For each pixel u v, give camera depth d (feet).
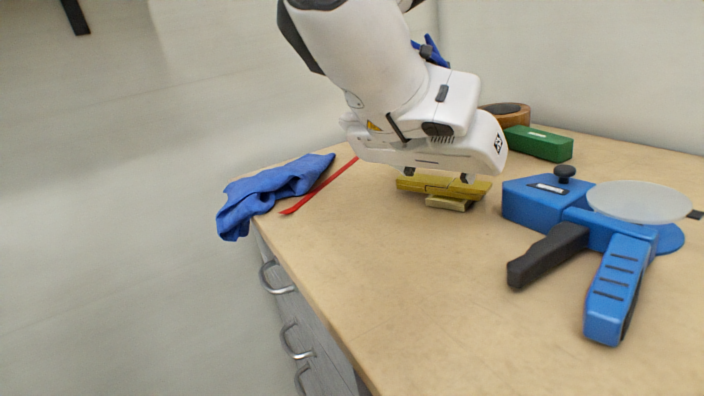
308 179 2.184
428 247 1.593
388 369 1.095
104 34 2.223
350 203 2.066
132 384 2.986
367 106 1.225
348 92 1.203
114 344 2.821
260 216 2.099
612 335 0.989
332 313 1.336
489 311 1.228
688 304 1.126
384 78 1.122
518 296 1.265
